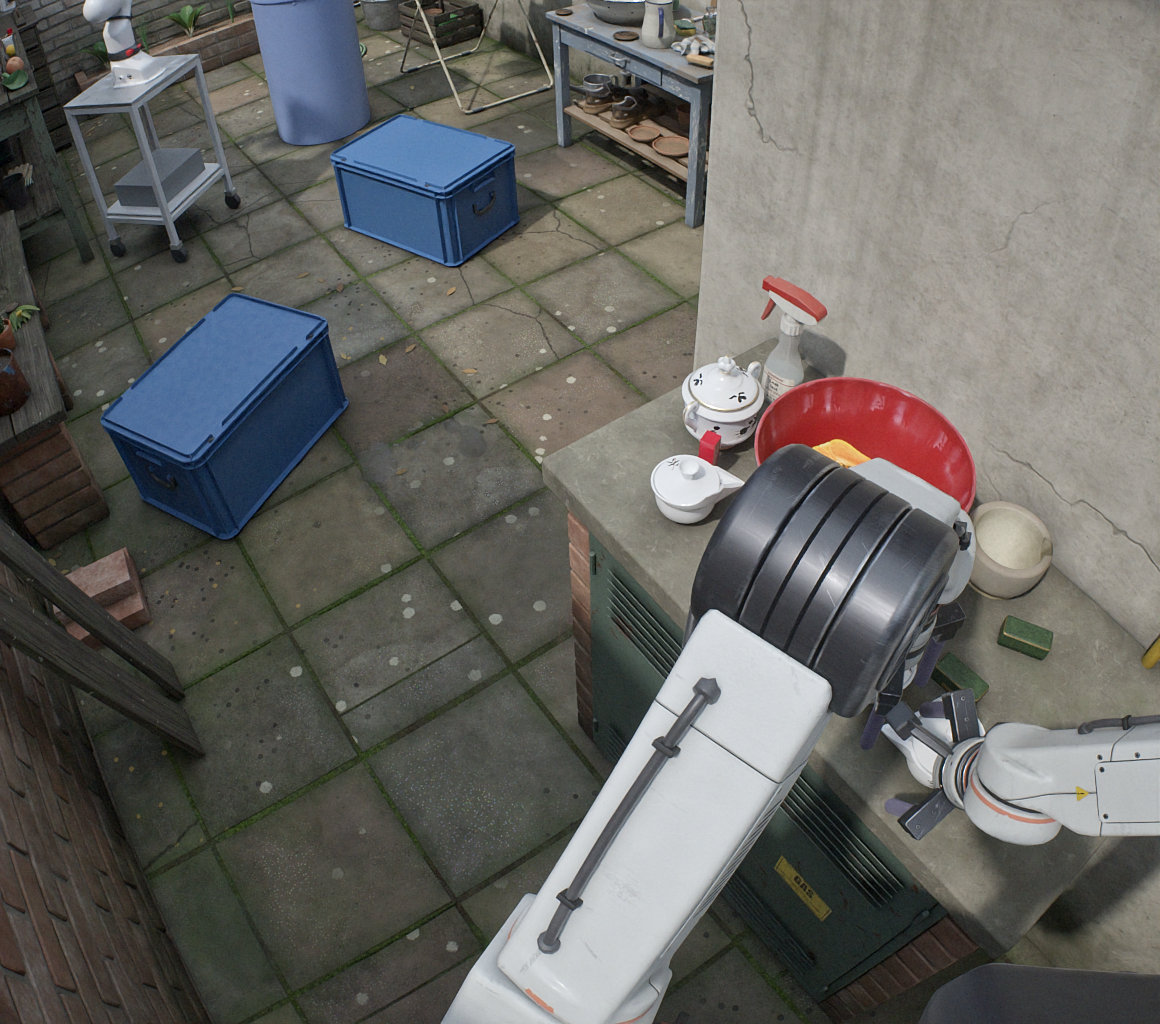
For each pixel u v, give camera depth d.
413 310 2.907
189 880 1.676
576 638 1.626
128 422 2.151
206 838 1.745
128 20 2.653
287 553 2.257
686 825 0.401
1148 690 0.970
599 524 1.197
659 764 0.403
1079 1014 0.211
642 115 3.378
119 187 3.069
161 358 2.306
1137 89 0.704
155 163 3.152
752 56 1.151
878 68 0.981
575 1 3.825
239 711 1.954
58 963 0.998
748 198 1.321
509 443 2.489
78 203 3.657
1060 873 0.831
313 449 2.501
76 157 4.022
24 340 2.196
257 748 1.891
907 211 1.066
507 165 3.037
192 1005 1.436
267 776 1.846
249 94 4.304
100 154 4.003
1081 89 0.761
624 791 0.417
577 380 2.650
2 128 2.706
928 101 0.945
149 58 2.767
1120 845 1.190
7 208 3.102
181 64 2.861
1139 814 0.493
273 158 3.742
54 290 3.168
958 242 1.019
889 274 1.150
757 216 1.324
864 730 0.878
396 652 2.057
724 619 0.399
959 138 0.936
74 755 1.695
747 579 0.388
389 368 2.719
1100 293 0.869
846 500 0.385
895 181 1.057
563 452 1.275
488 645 2.065
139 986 1.244
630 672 1.442
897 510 0.384
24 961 0.908
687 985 1.532
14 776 1.263
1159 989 0.219
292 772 1.853
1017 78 0.823
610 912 0.417
